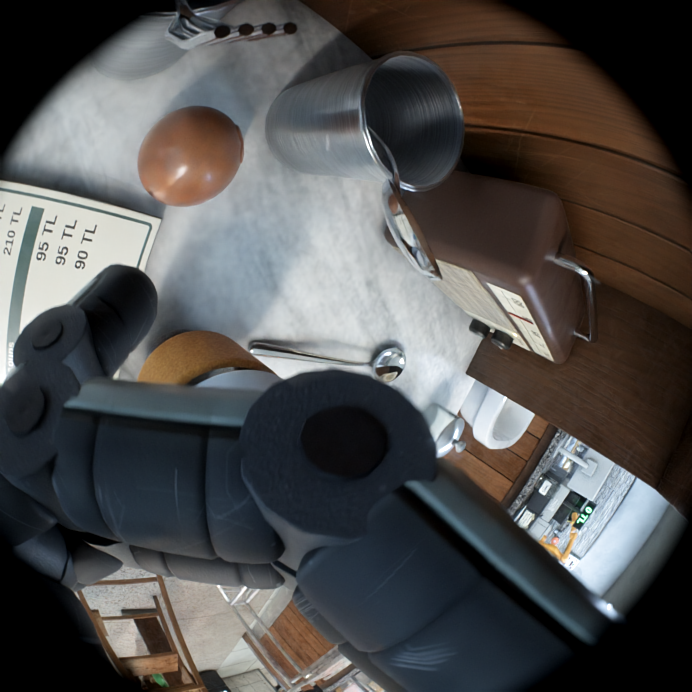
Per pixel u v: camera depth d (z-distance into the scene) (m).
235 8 0.138
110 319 0.057
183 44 0.055
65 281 0.154
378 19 0.161
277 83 0.191
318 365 0.330
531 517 1.558
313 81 0.165
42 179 0.127
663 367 0.312
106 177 0.156
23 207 0.117
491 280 0.238
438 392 0.497
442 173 0.182
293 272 0.273
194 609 1.789
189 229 0.208
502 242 0.220
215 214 0.214
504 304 0.277
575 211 0.288
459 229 0.246
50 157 0.124
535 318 0.261
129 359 0.215
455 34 0.147
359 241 0.299
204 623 1.936
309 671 1.117
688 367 0.280
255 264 0.250
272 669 2.056
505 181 0.228
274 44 0.172
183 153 0.135
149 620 1.430
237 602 1.561
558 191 0.276
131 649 1.557
